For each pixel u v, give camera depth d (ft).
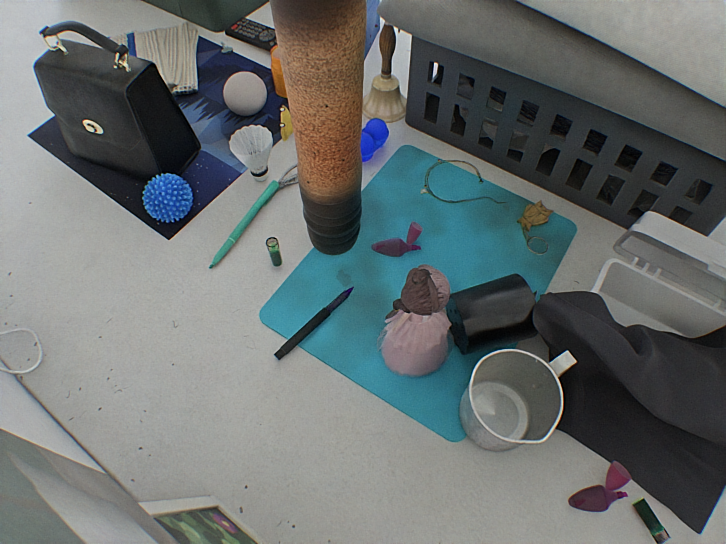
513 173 2.552
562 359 1.741
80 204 2.491
